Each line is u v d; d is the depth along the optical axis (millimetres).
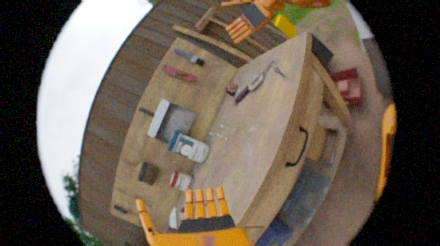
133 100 834
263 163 345
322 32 1209
